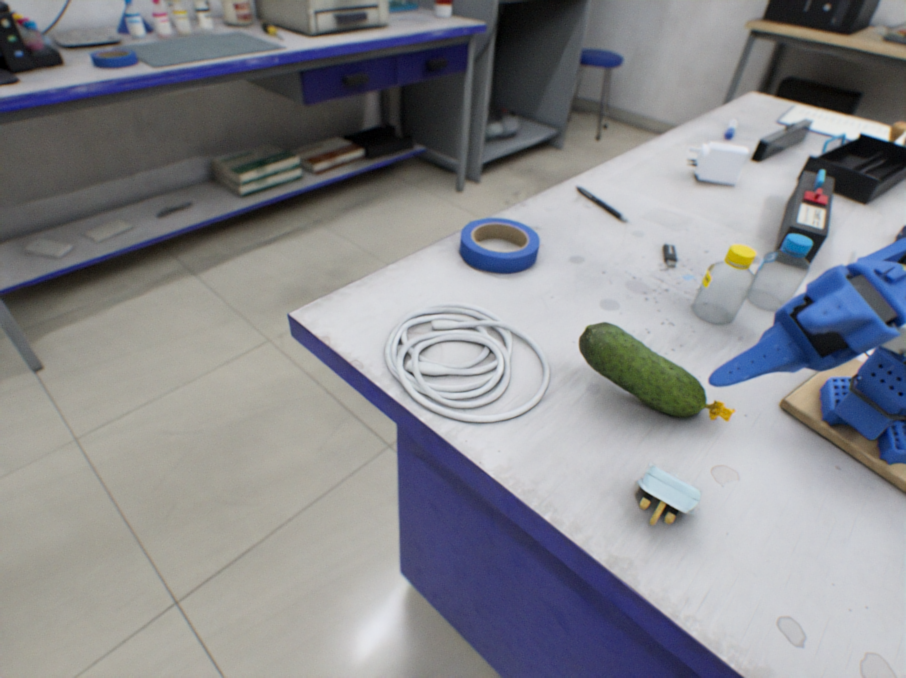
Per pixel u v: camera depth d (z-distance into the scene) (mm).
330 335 580
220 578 1111
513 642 820
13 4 1530
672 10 3051
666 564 395
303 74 1689
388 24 1923
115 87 1296
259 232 2224
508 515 457
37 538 1156
